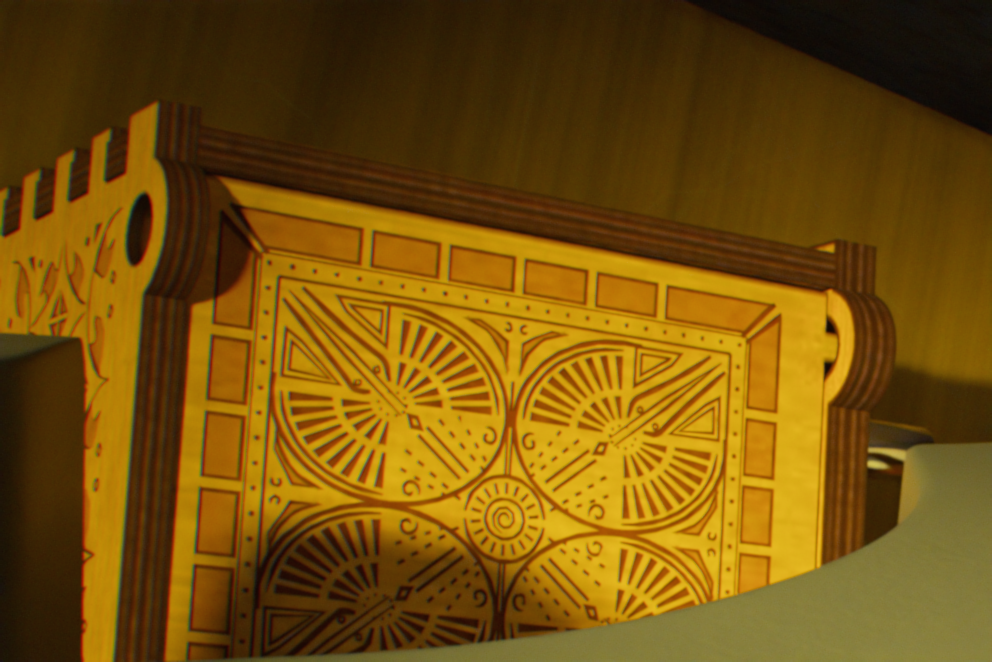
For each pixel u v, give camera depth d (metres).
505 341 0.214
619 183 0.267
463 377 0.211
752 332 0.228
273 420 0.202
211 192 0.200
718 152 0.274
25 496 0.133
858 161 0.284
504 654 0.085
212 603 0.197
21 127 0.231
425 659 0.084
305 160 0.204
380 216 0.208
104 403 0.200
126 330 0.198
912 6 0.529
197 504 0.197
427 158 0.254
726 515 0.225
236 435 0.200
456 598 0.209
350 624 0.204
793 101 0.280
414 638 0.207
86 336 0.205
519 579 0.213
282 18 0.247
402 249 0.209
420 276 0.210
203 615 0.197
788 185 0.279
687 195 0.271
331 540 0.204
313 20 0.249
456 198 0.212
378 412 0.207
